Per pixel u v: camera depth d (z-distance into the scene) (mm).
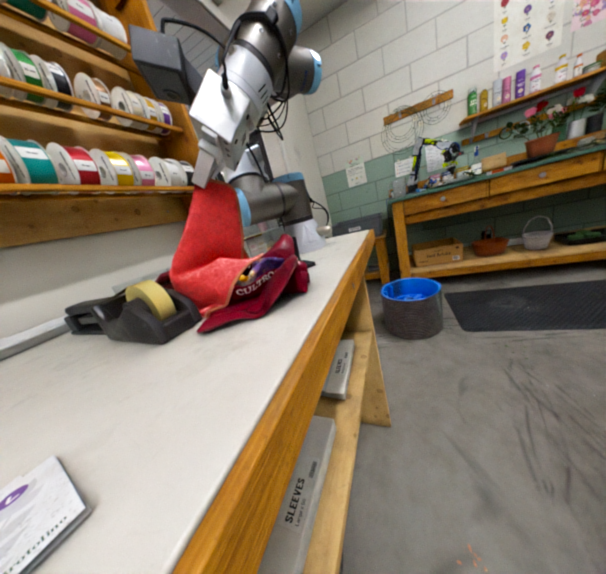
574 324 1189
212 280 280
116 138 661
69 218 546
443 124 2035
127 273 662
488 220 2204
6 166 378
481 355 1168
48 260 516
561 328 1193
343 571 604
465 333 1357
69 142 562
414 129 2125
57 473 113
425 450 824
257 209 492
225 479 94
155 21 1667
